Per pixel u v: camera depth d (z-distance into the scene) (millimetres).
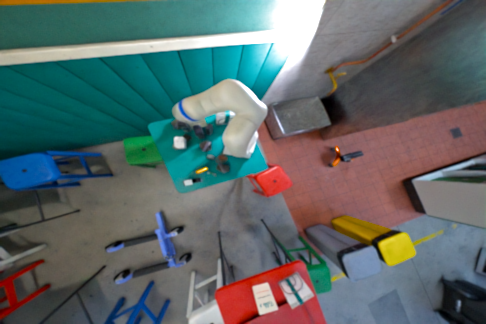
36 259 1201
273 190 1108
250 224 1504
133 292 1289
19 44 403
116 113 868
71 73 525
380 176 1809
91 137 1133
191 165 769
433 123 2026
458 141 2071
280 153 1625
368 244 1234
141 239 1233
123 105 802
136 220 1341
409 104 929
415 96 891
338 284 1599
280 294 784
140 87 688
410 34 781
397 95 966
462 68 708
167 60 568
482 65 659
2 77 479
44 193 1249
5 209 1197
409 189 1817
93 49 452
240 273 1446
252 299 759
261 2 443
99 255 1273
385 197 1794
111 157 1354
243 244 1475
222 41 534
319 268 1115
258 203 1536
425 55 796
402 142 1910
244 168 813
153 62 562
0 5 321
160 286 1326
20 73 481
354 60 915
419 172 1912
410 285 1742
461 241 1923
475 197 1352
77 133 1009
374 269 1077
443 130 2044
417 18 670
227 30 509
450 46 715
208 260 1410
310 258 1369
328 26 594
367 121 1199
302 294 688
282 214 1567
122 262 1295
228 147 386
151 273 1324
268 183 1108
